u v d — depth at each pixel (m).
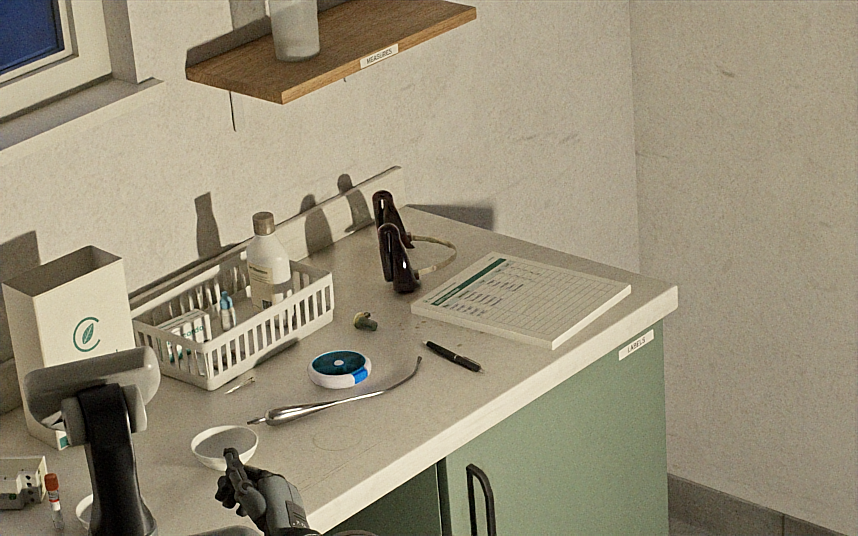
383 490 2.900
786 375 4.096
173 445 2.985
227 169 3.341
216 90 3.283
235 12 3.273
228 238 3.379
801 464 4.153
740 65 3.895
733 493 4.301
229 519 2.802
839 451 4.077
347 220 3.551
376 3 3.422
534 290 3.300
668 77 4.016
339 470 2.894
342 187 3.547
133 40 3.135
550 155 3.943
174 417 3.056
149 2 3.140
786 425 4.142
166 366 3.155
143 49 3.153
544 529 3.241
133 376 2.016
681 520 4.418
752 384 4.161
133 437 3.013
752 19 3.838
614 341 3.223
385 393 3.075
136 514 2.014
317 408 3.028
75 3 3.109
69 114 3.074
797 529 4.214
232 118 3.323
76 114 3.072
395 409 3.031
